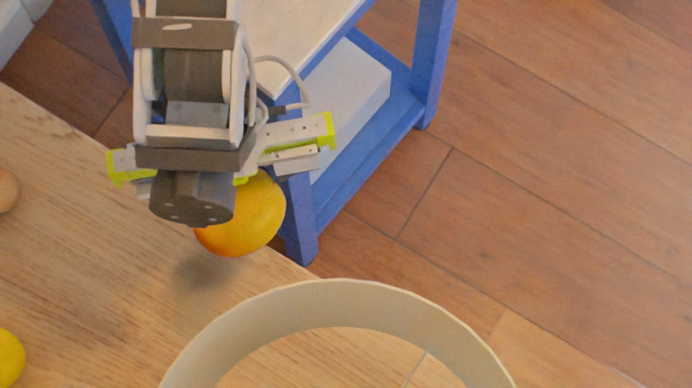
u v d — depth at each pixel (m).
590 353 1.866
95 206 1.109
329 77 1.735
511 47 2.022
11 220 1.105
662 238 1.920
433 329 0.800
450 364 0.869
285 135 0.930
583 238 1.922
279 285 1.086
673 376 1.853
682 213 1.933
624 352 1.866
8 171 1.093
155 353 1.068
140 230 1.102
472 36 2.028
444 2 1.481
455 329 0.752
